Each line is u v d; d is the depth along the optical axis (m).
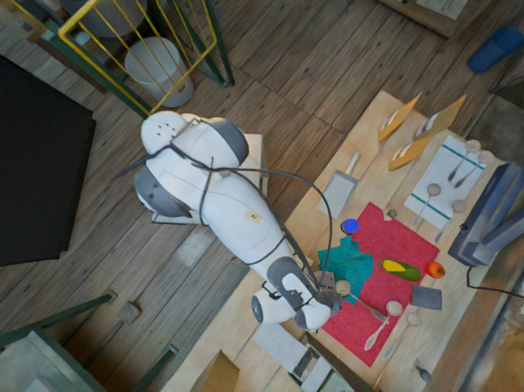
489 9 2.129
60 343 1.554
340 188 0.956
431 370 0.821
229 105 2.019
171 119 0.432
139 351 1.657
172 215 0.388
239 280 1.731
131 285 1.745
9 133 1.387
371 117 1.016
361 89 2.013
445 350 0.825
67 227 1.791
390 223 0.919
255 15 2.198
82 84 2.101
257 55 2.111
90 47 1.914
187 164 0.374
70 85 2.101
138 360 1.647
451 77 2.010
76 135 1.806
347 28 2.140
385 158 0.977
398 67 2.044
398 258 0.893
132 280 1.752
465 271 0.881
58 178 1.681
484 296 0.826
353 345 0.838
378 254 0.898
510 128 1.902
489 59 1.866
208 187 0.383
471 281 0.874
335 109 1.982
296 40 2.132
